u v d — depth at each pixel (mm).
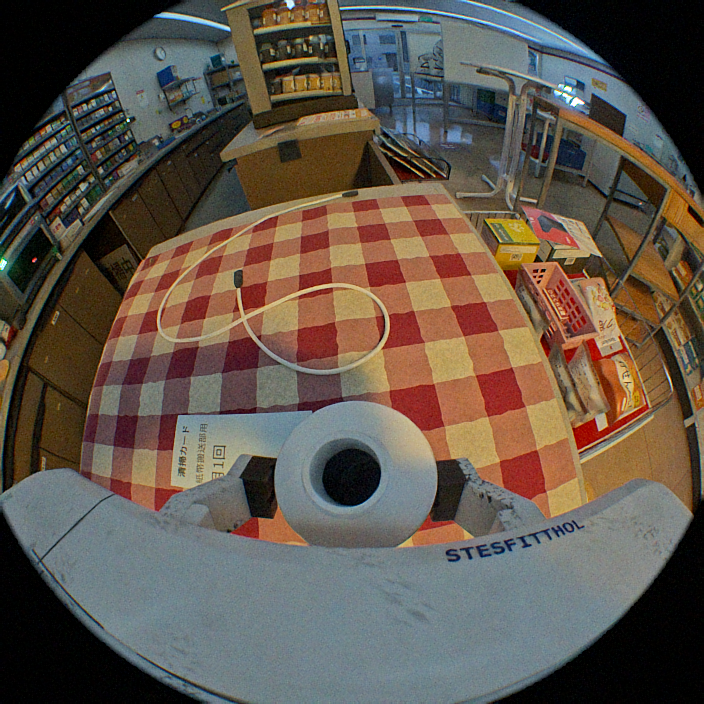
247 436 232
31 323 566
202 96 2784
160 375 279
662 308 858
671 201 329
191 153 2003
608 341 435
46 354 677
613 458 744
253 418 241
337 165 907
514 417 211
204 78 2665
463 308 277
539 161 1822
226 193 2326
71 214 937
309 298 309
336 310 292
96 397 264
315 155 860
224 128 2713
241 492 76
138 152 1499
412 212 378
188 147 1926
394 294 297
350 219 381
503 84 1953
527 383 225
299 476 79
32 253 582
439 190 417
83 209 1043
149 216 1516
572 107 2583
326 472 151
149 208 1503
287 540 182
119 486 209
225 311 317
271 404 248
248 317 298
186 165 1949
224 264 368
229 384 262
